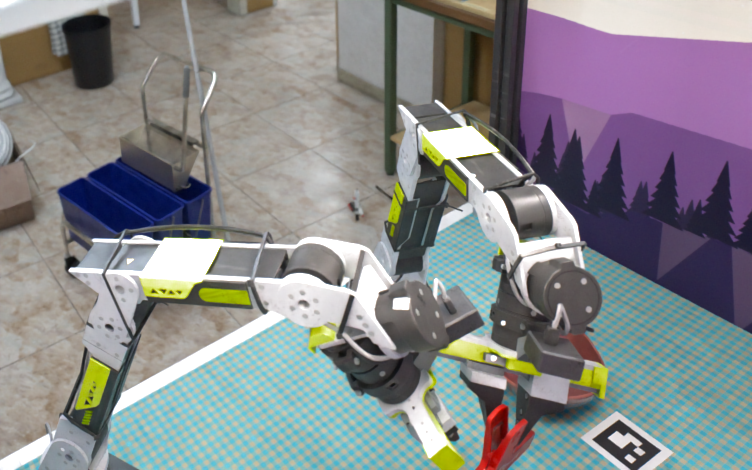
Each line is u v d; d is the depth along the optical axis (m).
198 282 0.784
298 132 3.635
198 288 0.790
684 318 1.269
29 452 1.164
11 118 4.074
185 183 2.670
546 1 1.385
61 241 3.046
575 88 1.382
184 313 2.607
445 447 0.706
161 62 4.543
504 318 0.842
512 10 1.406
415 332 0.704
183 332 2.527
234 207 3.137
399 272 1.261
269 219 3.039
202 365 1.282
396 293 0.724
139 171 2.977
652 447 1.065
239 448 1.130
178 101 4.057
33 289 2.800
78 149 3.701
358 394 0.778
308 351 1.286
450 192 3.080
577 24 1.344
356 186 3.184
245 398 1.211
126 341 0.872
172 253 0.841
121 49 4.788
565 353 0.754
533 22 1.421
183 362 1.296
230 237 2.960
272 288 0.754
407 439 1.116
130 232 0.888
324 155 3.427
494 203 0.848
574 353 0.757
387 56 3.040
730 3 1.122
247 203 3.153
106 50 4.251
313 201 3.119
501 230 0.838
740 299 1.226
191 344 2.475
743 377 1.153
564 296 0.777
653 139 1.280
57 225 3.148
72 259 2.821
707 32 1.161
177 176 2.636
